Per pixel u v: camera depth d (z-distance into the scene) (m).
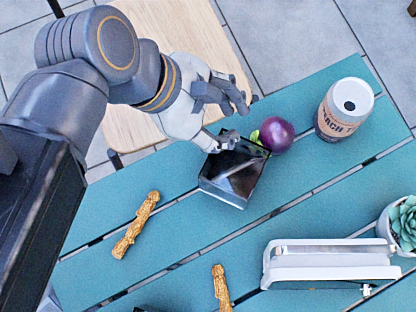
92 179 1.416
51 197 0.273
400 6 1.593
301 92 0.721
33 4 1.589
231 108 0.581
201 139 0.499
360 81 0.603
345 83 0.605
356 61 0.736
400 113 1.480
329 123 0.633
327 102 0.608
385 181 0.682
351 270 0.523
